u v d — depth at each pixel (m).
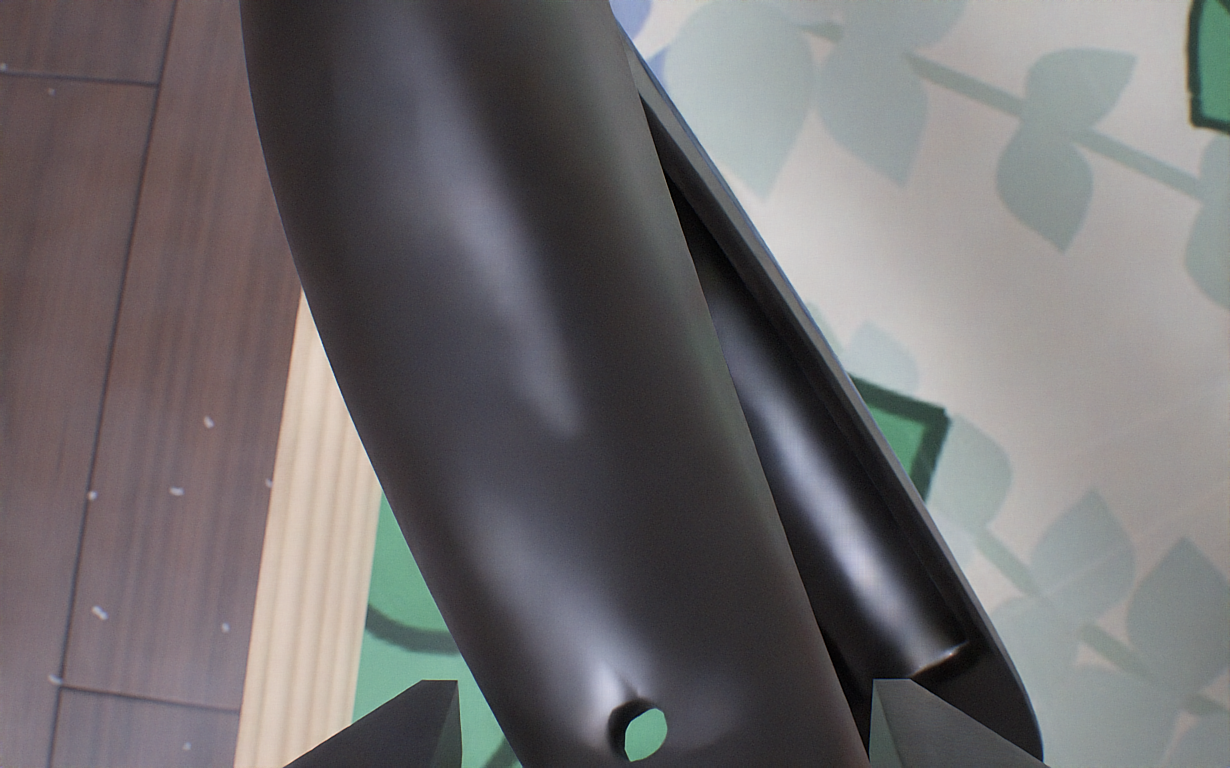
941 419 0.288
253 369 1.117
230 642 1.084
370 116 0.134
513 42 0.139
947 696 0.198
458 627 0.121
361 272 0.129
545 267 0.125
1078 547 0.283
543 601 0.115
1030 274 0.292
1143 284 0.292
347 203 0.132
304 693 0.283
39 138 1.149
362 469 0.290
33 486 1.105
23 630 1.087
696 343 0.129
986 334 0.290
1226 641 0.280
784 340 0.193
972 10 0.301
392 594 0.284
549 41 0.142
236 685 1.079
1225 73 0.298
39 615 1.089
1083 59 0.299
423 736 0.124
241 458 1.106
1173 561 0.283
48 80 1.156
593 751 0.113
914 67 0.299
